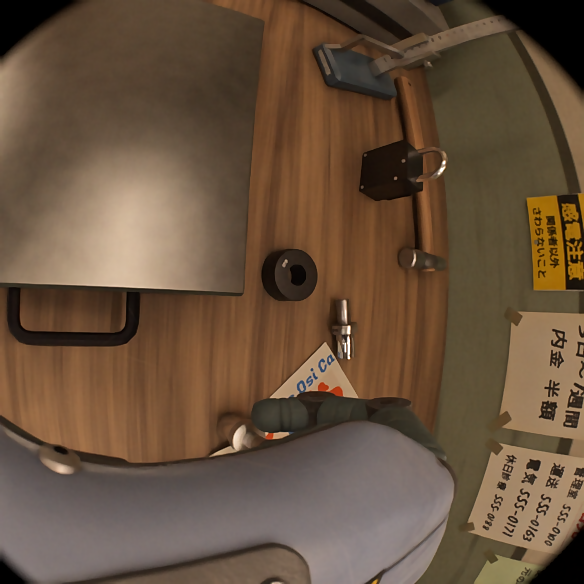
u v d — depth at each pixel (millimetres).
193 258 192
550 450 278
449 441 405
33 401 173
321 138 300
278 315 277
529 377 322
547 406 294
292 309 284
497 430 349
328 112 305
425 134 410
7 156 124
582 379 259
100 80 148
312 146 294
